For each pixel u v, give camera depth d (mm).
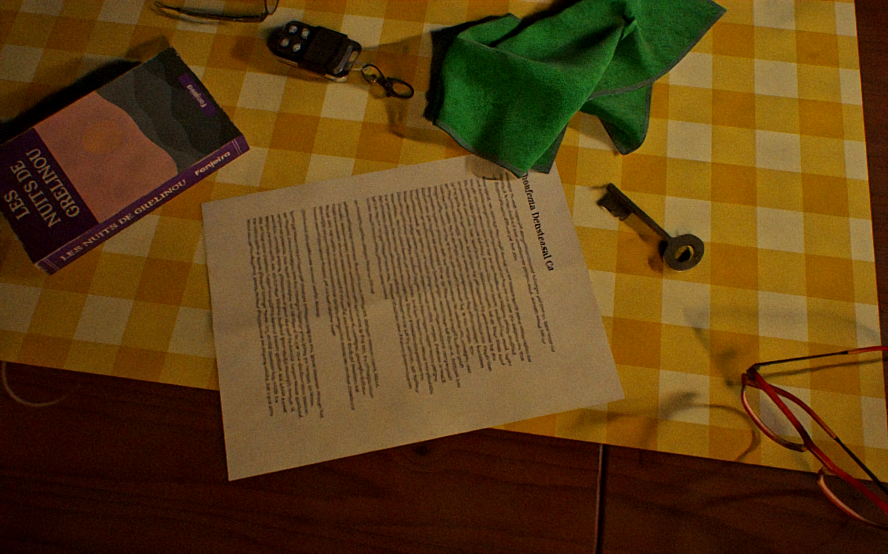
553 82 579
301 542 482
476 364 523
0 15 638
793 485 493
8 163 557
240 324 533
